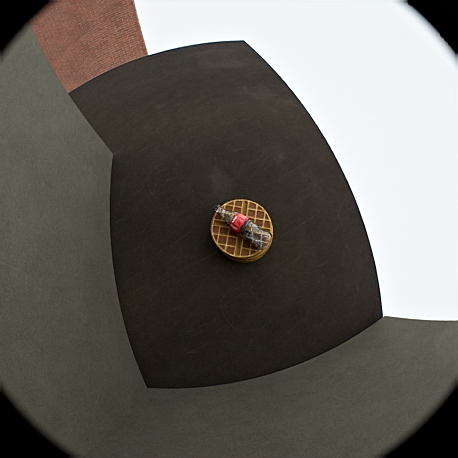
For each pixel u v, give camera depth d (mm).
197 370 483
